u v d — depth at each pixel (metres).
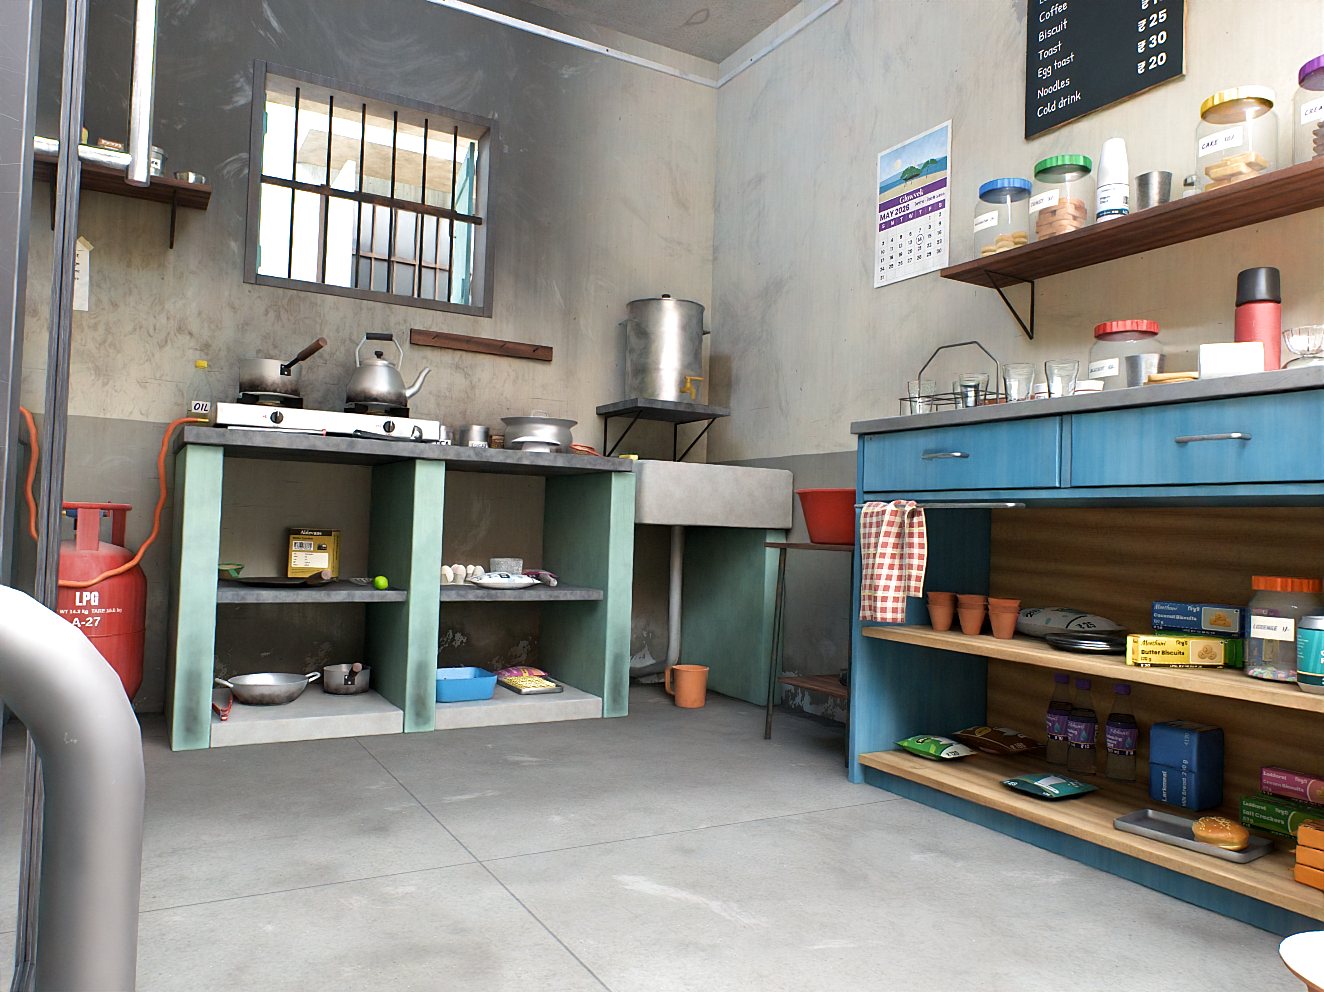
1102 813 1.815
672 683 3.601
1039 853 1.782
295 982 1.193
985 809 1.933
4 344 0.486
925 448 2.080
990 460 1.922
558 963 1.269
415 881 1.540
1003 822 1.893
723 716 2.995
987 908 1.508
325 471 3.024
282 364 2.640
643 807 1.991
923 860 1.722
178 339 2.821
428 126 3.309
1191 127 2.064
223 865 1.582
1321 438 1.391
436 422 2.772
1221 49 2.014
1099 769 2.168
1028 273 2.346
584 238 3.482
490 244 3.299
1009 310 2.472
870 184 2.964
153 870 1.550
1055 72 2.360
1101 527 2.191
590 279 3.493
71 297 0.910
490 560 3.024
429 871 1.586
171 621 2.608
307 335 3.001
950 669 2.394
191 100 2.845
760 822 1.915
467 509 3.253
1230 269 1.977
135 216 2.769
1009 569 2.413
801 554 3.183
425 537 2.636
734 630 3.351
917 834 1.871
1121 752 2.041
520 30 3.367
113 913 0.256
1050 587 2.304
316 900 1.451
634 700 3.220
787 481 3.208
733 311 3.610
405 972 1.229
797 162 3.300
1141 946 1.385
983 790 1.952
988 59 2.571
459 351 3.245
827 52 3.181
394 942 1.316
